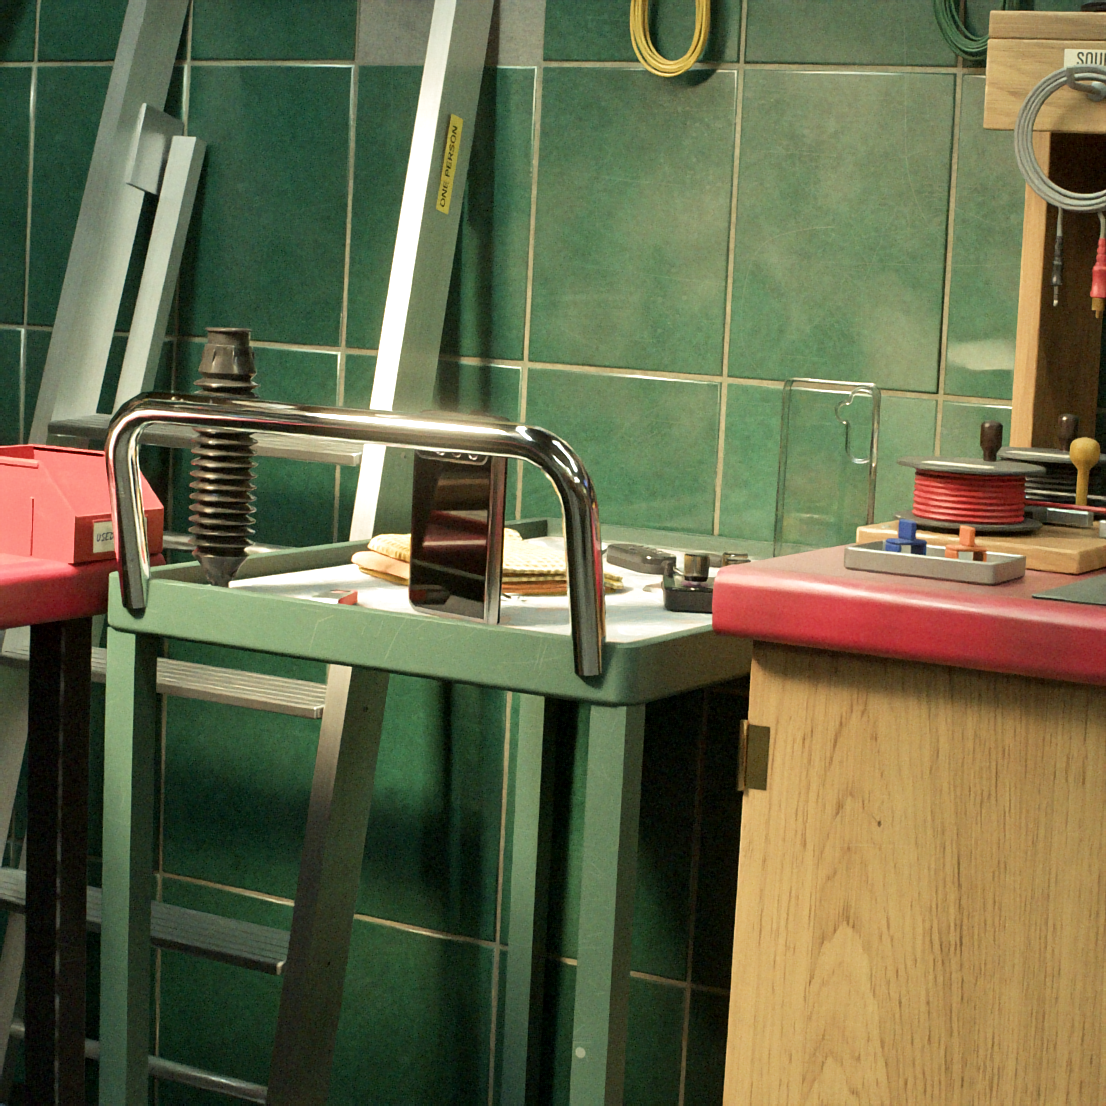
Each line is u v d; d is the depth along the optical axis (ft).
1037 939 4.906
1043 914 4.896
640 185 7.320
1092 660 4.700
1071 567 5.272
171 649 8.307
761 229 7.138
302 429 5.343
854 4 6.944
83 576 5.928
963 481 5.461
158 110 8.000
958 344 6.871
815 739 5.114
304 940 7.032
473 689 7.732
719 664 5.485
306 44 7.863
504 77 7.517
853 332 7.023
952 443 6.902
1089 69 5.713
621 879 5.221
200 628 5.676
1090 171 6.452
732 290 7.198
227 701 7.266
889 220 6.944
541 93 7.463
